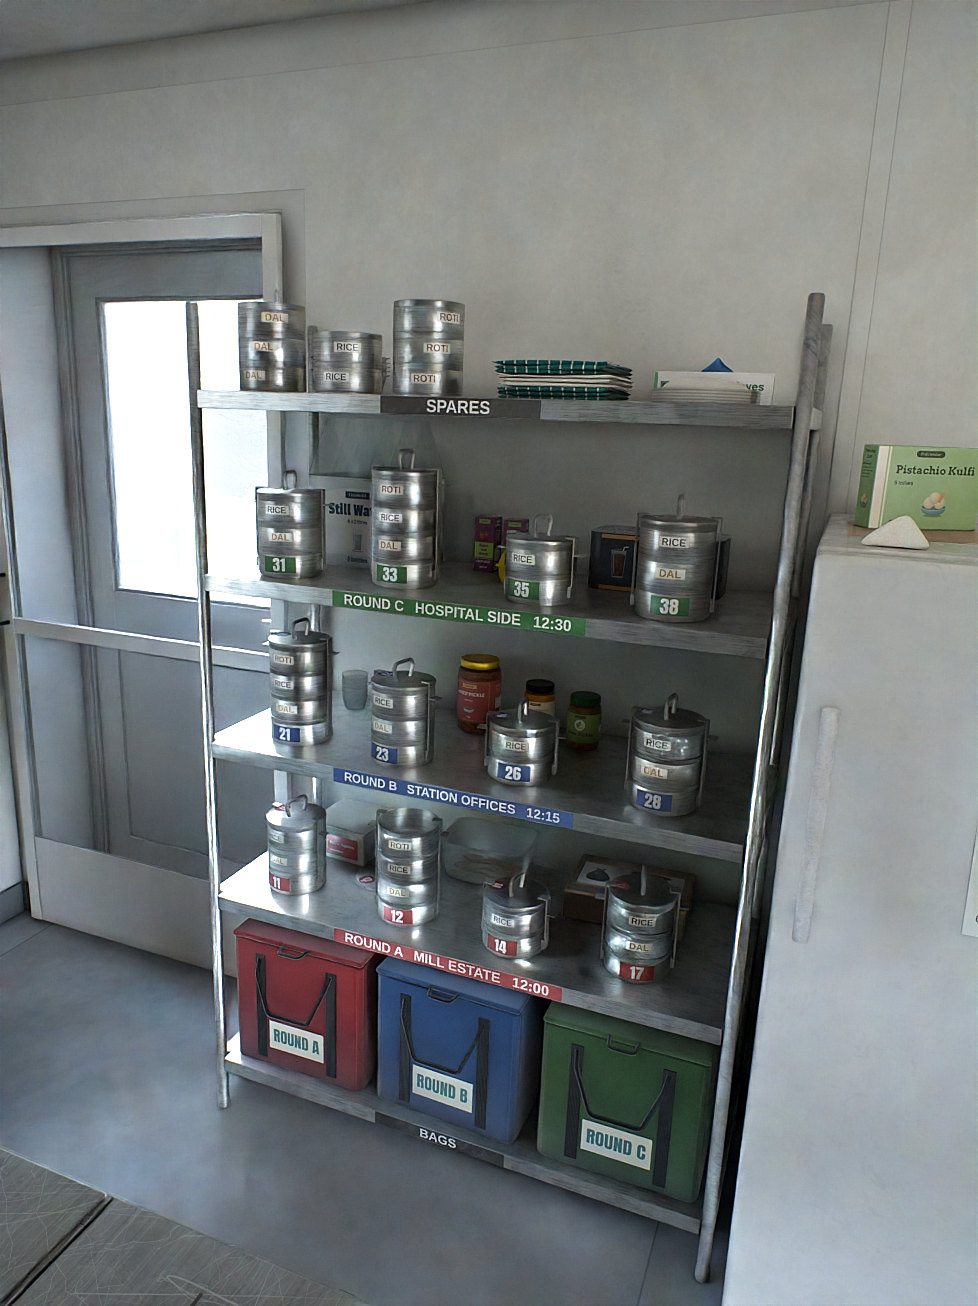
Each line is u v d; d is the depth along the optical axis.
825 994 1.338
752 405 1.389
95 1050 2.338
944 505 1.511
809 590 1.862
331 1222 1.866
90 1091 2.197
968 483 1.506
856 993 1.321
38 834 2.887
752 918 2.006
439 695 2.237
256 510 1.860
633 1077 1.754
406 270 2.035
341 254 2.084
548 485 2.019
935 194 1.636
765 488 1.851
